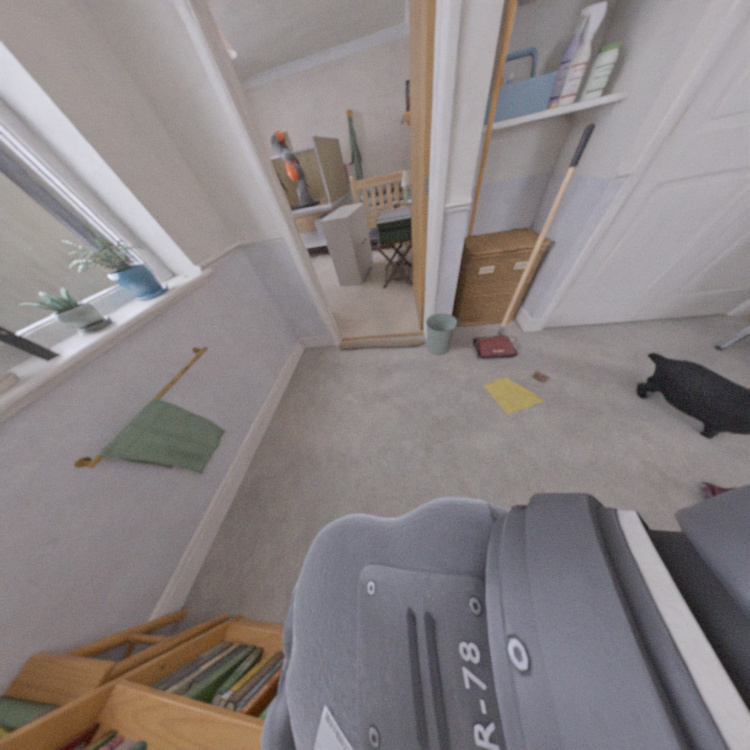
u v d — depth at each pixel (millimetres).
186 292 880
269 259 1242
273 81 3201
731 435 897
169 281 928
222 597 809
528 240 1244
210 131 833
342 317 2131
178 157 885
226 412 1057
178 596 797
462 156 843
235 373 1123
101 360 635
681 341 1264
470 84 705
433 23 672
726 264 1107
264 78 3170
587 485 861
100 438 625
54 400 548
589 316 1421
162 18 645
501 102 839
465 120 768
